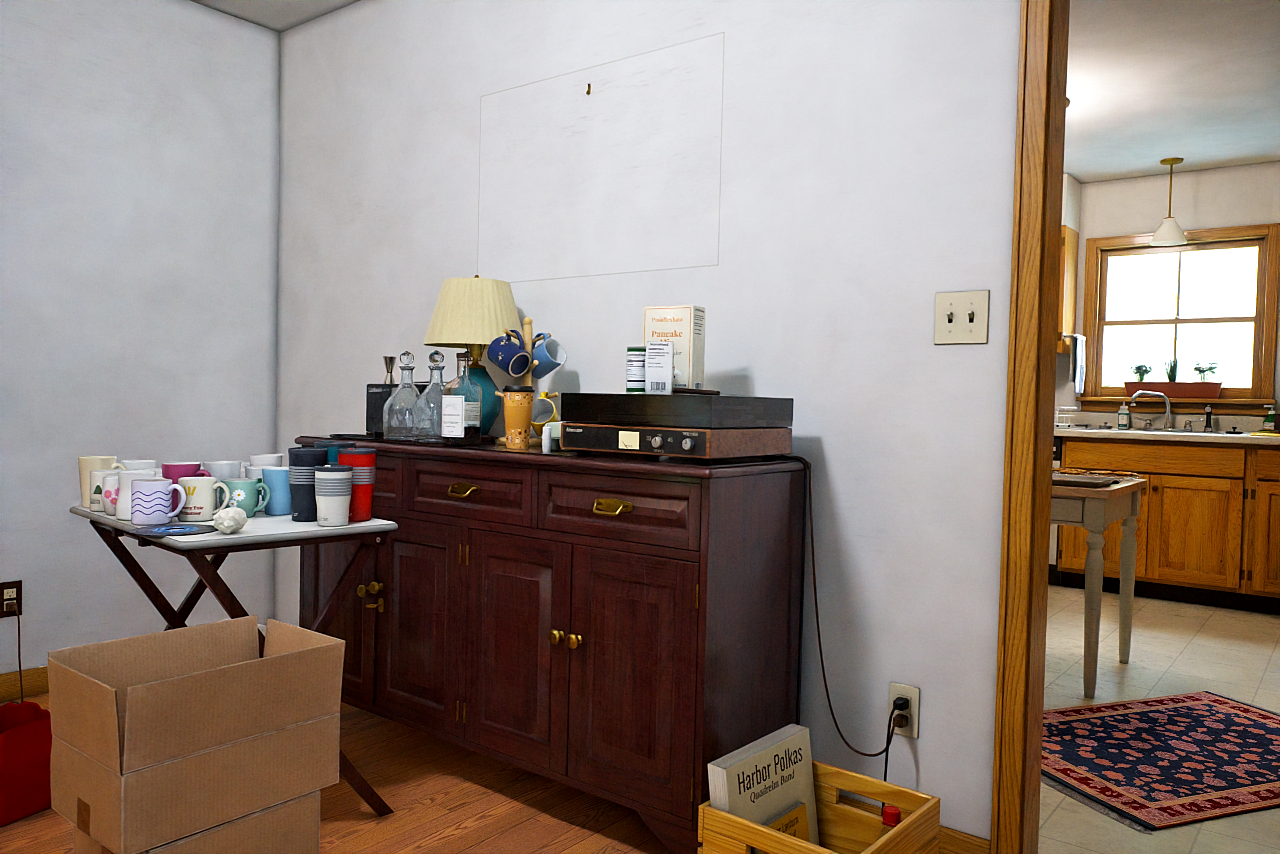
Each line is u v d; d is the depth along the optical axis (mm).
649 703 2034
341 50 3449
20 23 2993
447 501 2445
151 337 3351
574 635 2132
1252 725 3060
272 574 3757
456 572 2417
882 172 2159
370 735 2801
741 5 2389
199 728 1514
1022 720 1965
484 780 2493
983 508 2024
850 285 2210
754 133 2368
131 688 1420
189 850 1513
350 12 3413
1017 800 1973
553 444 2365
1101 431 5198
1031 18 1942
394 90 3259
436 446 2456
